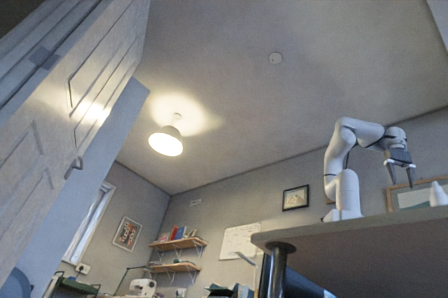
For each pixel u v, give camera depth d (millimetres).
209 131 3374
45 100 980
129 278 3961
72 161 1500
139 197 4435
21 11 2606
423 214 712
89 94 1370
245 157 3626
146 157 4094
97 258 3745
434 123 2473
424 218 706
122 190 4271
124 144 3949
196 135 3481
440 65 2218
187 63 2681
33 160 1068
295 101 2773
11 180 966
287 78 2588
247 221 3329
